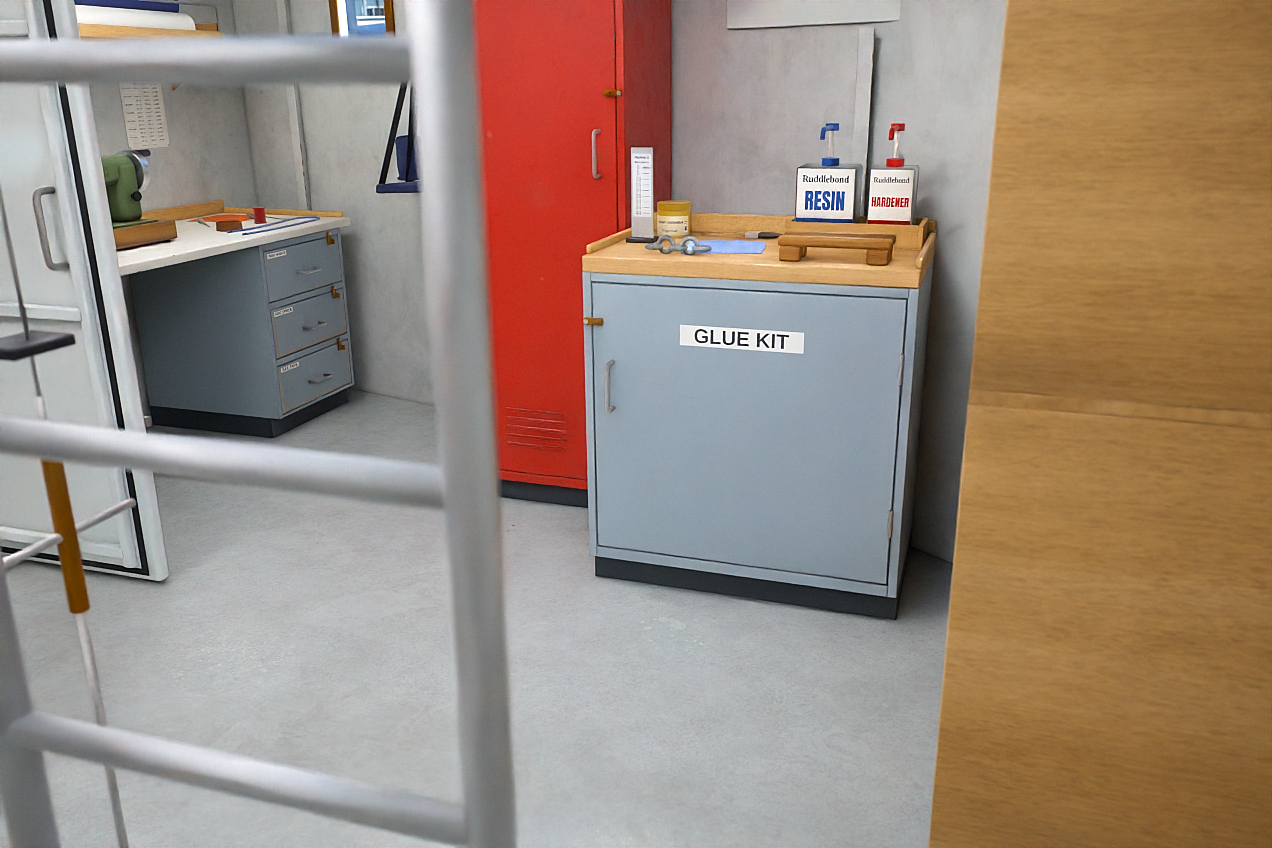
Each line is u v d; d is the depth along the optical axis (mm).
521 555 3005
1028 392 1352
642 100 3010
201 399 4061
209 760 815
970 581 1451
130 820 1950
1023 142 1268
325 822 1936
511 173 3035
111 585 2853
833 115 2934
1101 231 1269
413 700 2310
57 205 2558
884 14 2750
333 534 3156
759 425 2550
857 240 2391
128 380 2667
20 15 2428
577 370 3154
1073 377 1329
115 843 1892
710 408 2578
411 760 2107
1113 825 1491
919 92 2721
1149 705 1423
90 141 2491
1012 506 1402
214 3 4328
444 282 612
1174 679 1402
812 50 2931
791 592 2700
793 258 2448
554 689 2345
